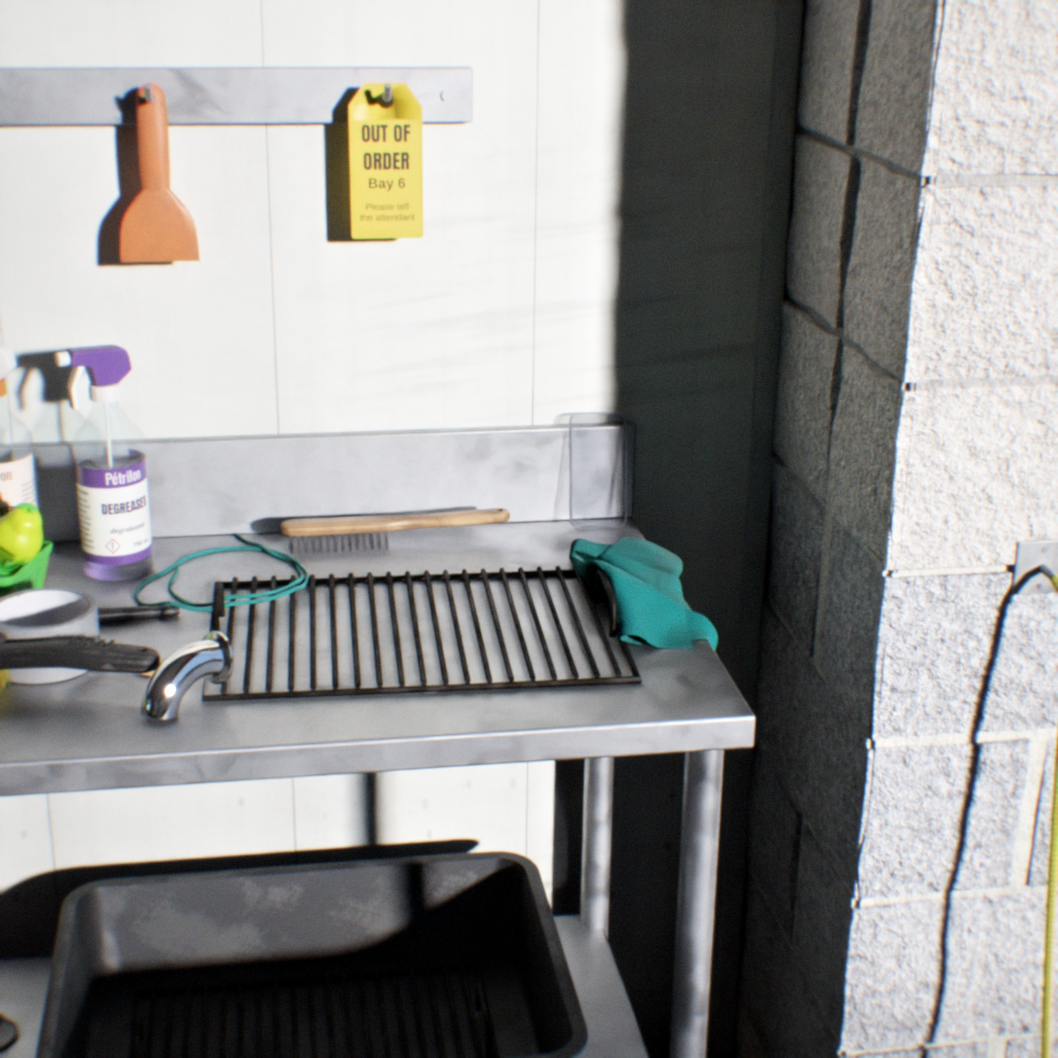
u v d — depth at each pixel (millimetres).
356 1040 1997
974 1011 1956
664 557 1957
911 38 1612
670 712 1589
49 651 1572
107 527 1843
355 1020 2033
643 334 2024
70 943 1963
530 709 1591
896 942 1902
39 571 1827
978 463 1712
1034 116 1589
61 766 1490
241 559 1937
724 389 2065
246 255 1916
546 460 2038
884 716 1800
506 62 1888
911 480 1705
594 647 1723
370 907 2137
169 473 1970
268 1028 2016
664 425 2069
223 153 1873
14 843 2128
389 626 1766
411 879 2136
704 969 1693
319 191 1905
